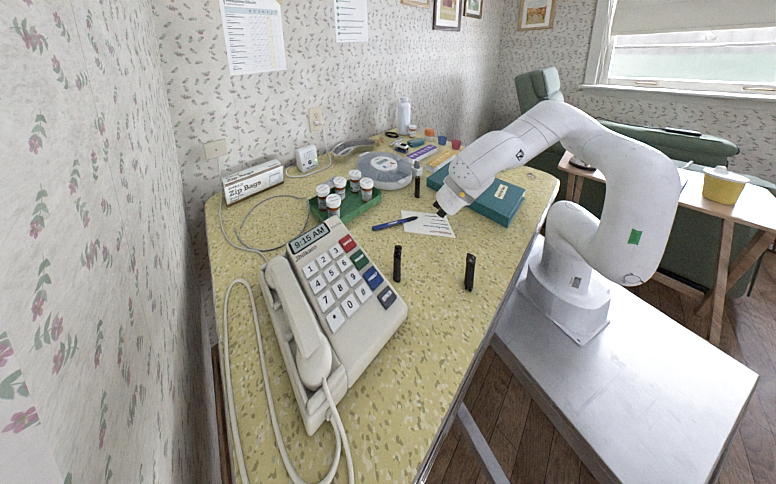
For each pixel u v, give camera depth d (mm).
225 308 393
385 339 334
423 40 1421
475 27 1880
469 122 2051
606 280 575
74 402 103
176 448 241
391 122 1319
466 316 373
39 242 97
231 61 736
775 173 1265
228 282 443
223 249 520
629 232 352
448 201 530
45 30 123
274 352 336
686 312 931
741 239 857
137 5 402
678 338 458
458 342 341
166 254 333
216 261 490
